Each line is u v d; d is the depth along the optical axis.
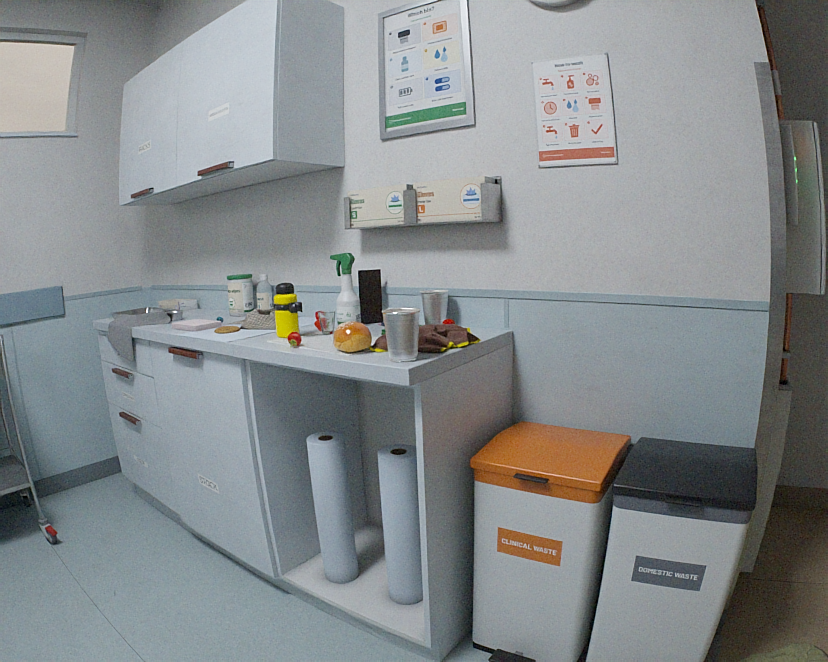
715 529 0.901
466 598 1.354
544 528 1.132
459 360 1.224
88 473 2.309
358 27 1.606
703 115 1.076
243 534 1.577
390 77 1.560
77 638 1.149
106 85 2.233
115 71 2.260
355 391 1.810
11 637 1.032
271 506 1.496
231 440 1.507
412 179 1.578
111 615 1.314
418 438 1.119
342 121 1.688
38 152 1.969
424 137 1.532
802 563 1.389
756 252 1.061
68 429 2.226
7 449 1.905
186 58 1.686
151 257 2.582
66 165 2.123
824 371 1.690
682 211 1.154
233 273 2.148
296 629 1.399
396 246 1.648
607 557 1.056
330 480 1.439
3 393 1.903
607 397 1.335
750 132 1.016
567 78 1.251
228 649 1.265
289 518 1.560
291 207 1.891
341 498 1.461
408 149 1.570
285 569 1.541
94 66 2.141
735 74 1.004
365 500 1.878
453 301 1.561
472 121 1.423
